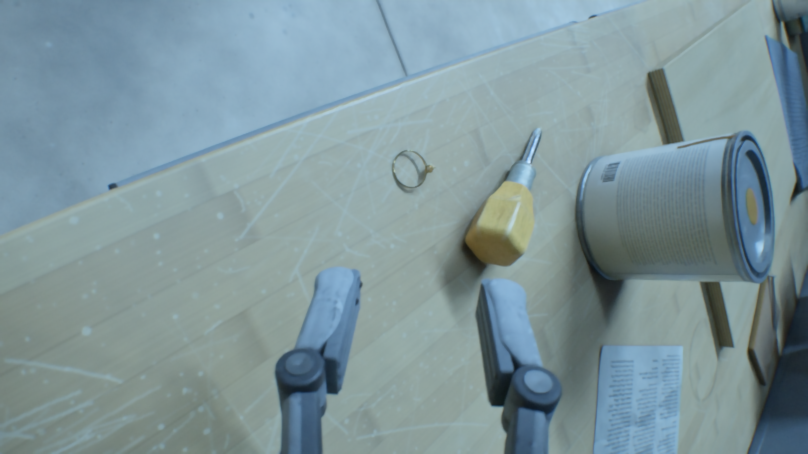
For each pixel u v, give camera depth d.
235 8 1.143
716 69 0.474
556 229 0.291
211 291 0.162
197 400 0.156
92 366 0.138
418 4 1.527
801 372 0.576
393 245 0.212
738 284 0.466
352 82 1.344
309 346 0.114
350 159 0.202
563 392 0.284
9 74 0.846
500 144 0.263
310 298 0.185
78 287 0.137
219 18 1.116
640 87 0.383
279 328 0.177
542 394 0.104
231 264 0.167
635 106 0.373
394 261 0.212
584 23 0.334
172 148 1.033
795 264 0.713
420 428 0.214
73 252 0.137
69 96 0.911
